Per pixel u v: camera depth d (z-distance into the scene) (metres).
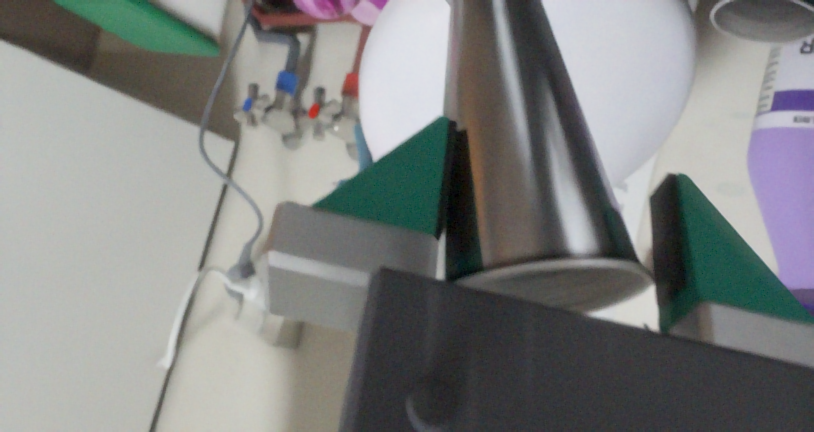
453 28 0.152
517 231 0.121
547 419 0.085
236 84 0.984
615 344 0.092
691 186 0.138
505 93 0.135
